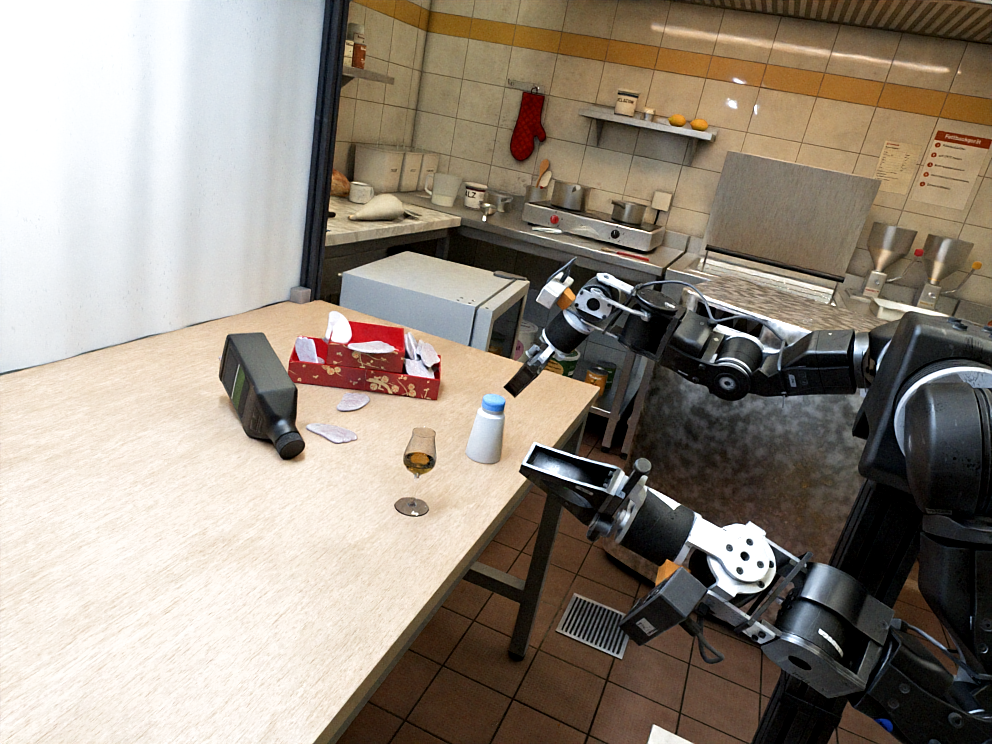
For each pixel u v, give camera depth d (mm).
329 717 625
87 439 979
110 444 979
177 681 630
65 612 680
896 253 2928
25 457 910
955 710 495
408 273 2063
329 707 635
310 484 980
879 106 2979
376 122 3459
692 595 502
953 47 2831
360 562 839
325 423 1165
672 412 2082
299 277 1781
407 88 3630
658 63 3263
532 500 2633
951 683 501
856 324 2038
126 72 1157
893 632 534
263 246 1613
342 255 2335
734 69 3150
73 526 801
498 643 1880
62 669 619
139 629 678
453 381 1456
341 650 702
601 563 2329
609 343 3713
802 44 3026
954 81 2858
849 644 538
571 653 1898
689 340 914
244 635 696
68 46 1052
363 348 1259
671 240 3427
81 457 935
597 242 3128
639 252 3076
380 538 892
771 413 1897
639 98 3335
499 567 2200
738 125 3203
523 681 1770
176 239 1360
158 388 1168
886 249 2931
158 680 627
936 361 620
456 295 1927
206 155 1374
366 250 2450
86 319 1230
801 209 3095
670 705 1788
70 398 1080
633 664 1904
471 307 1860
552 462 607
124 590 723
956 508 511
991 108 2836
